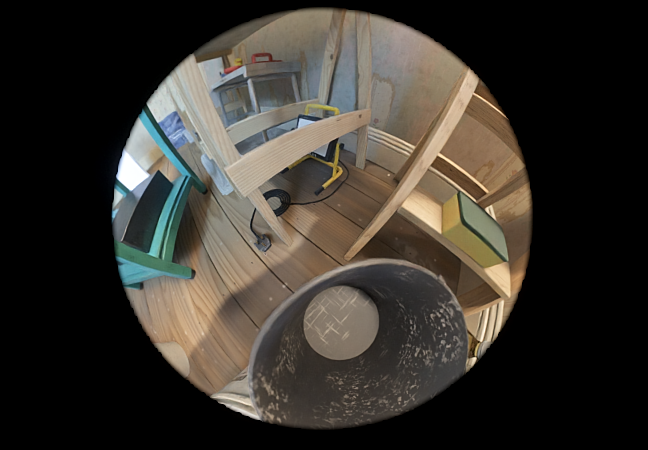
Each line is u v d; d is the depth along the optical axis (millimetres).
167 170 684
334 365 193
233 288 304
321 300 303
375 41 199
